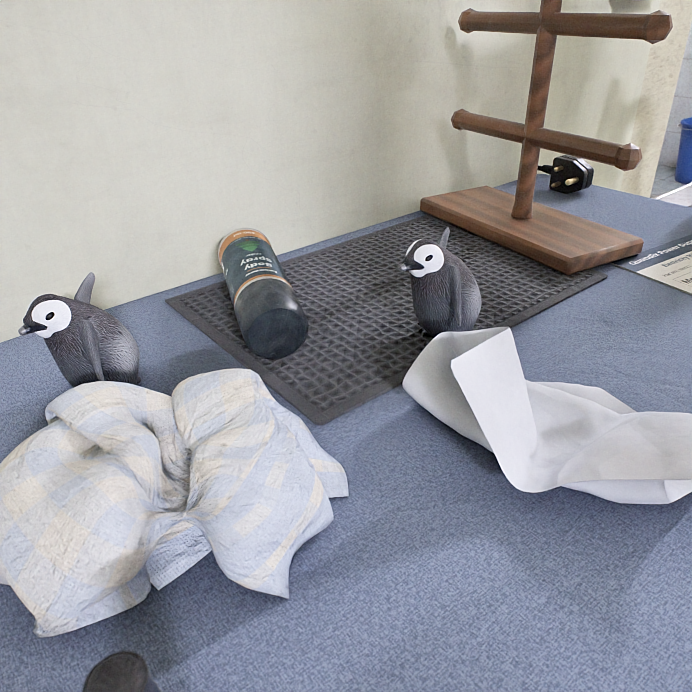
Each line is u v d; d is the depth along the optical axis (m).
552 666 0.231
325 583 0.265
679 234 0.606
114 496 0.243
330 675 0.230
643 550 0.276
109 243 0.509
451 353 0.362
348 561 0.275
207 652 0.240
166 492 0.276
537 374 0.400
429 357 0.356
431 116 0.683
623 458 0.283
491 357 0.313
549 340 0.437
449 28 0.649
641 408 0.365
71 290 0.504
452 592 0.260
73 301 0.356
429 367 0.354
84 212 0.486
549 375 0.399
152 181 0.511
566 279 0.518
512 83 0.747
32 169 0.450
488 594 0.258
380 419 0.364
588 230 0.573
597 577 0.264
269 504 0.256
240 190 0.567
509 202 0.654
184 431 0.288
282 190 0.596
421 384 0.350
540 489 0.289
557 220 0.599
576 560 0.272
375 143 0.647
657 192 3.256
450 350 0.362
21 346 0.452
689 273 0.523
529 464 0.314
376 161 0.658
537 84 0.543
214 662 0.236
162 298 0.515
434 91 0.671
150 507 0.262
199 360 0.428
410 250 0.396
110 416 0.284
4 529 0.245
